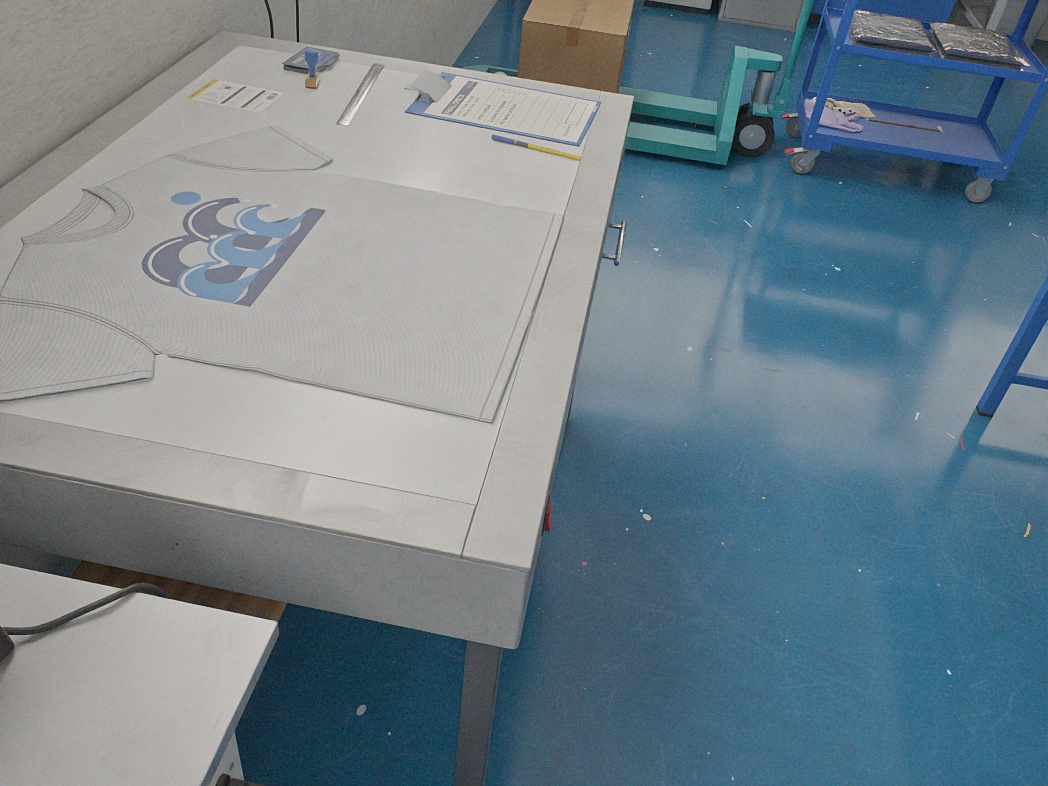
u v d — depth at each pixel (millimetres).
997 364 2836
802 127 3778
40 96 1446
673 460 2351
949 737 1802
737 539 2159
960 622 2029
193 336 1124
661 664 1869
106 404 1022
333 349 1131
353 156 1556
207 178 1438
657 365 2662
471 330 1190
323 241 1325
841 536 2199
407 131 1655
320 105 1707
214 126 1594
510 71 4152
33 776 715
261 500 933
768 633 1955
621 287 2973
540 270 1320
